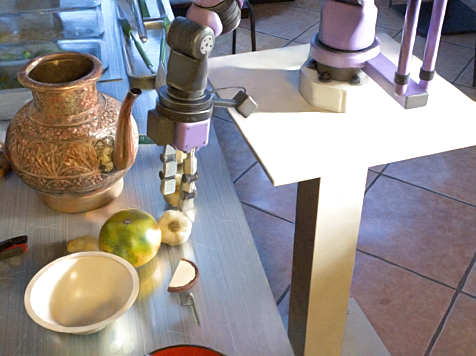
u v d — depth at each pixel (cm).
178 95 74.8
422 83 98.2
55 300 75.8
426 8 383.3
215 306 78.4
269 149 101.0
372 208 232.3
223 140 268.6
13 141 86.9
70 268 77.8
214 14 72.3
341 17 105.1
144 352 72.7
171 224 85.8
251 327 75.7
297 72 122.6
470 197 237.9
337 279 137.6
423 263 209.2
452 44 347.8
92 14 153.6
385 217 228.2
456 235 220.5
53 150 84.3
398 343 182.6
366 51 106.7
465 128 106.4
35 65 88.1
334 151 100.6
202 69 73.5
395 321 189.2
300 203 132.3
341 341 150.9
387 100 113.9
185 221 86.3
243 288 80.9
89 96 86.6
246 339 74.3
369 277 203.9
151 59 133.6
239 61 126.3
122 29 140.5
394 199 236.7
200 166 102.5
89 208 92.9
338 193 123.3
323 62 108.0
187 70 73.8
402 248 215.0
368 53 106.5
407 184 244.2
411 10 89.9
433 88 117.7
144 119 114.2
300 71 113.6
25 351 72.7
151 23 145.9
